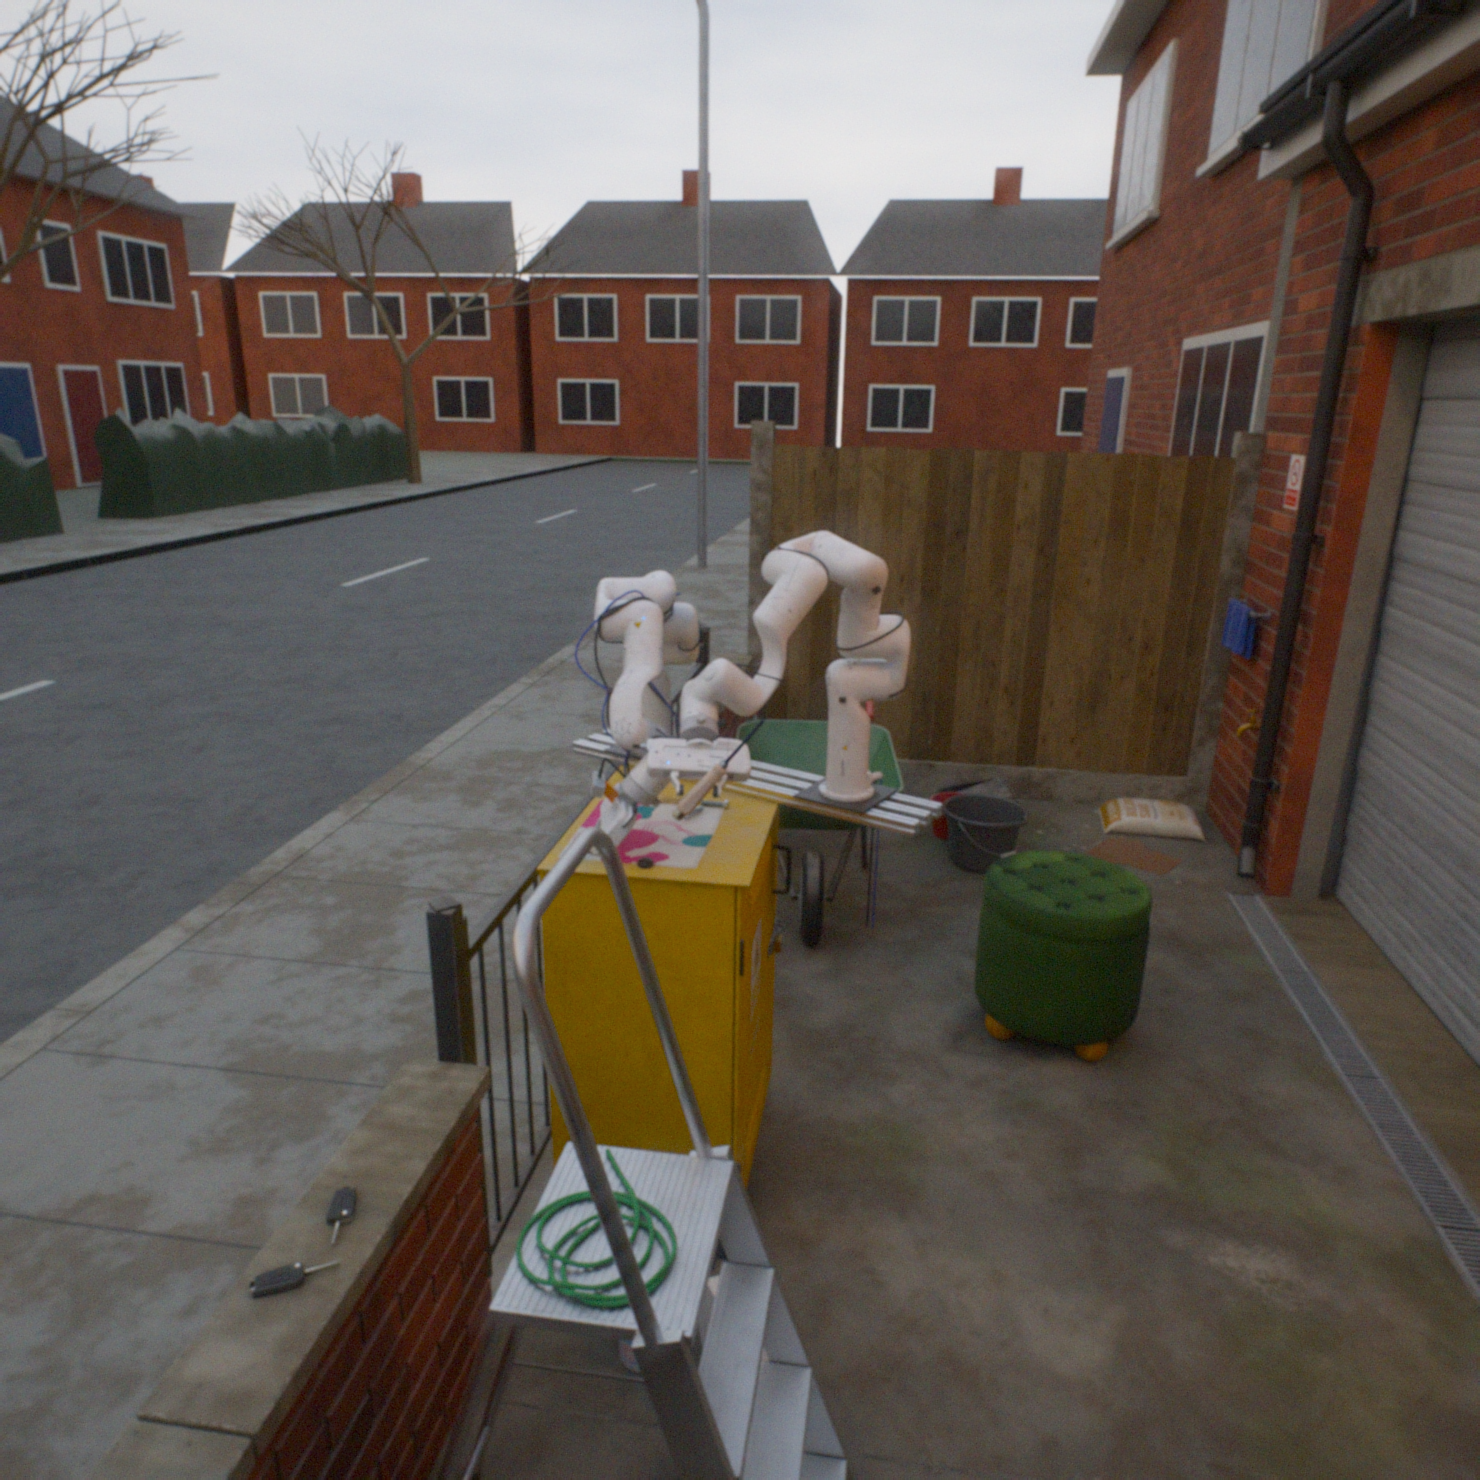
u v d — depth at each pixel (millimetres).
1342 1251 2439
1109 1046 3198
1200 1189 2623
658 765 2046
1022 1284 2331
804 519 4921
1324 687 3929
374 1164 1718
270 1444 1367
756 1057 2543
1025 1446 1970
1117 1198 2588
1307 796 4060
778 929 2769
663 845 2249
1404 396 3604
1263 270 5815
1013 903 3020
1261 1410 2049
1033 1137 2796
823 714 5196
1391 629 3774
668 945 2158
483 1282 2096
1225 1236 2476
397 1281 1710
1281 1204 2579
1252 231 6056
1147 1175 2667
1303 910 4084
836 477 4848
